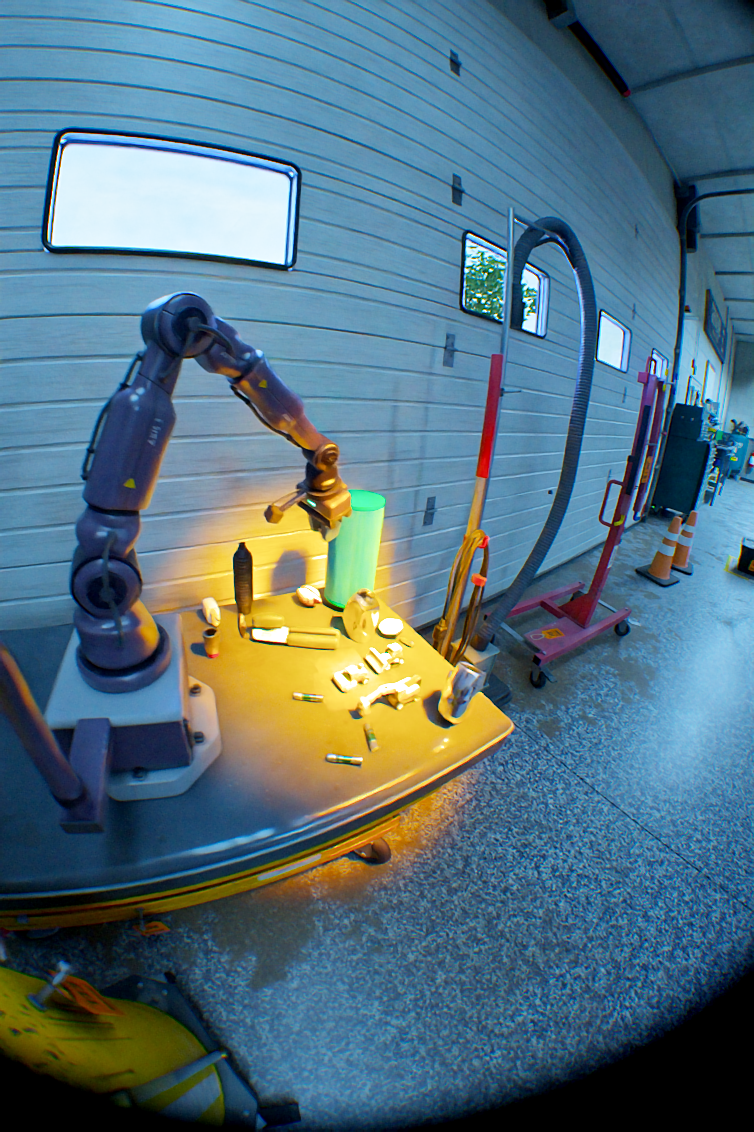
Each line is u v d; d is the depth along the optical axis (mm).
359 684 635
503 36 866
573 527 2096
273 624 742
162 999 264
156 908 389
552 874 534
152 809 365
